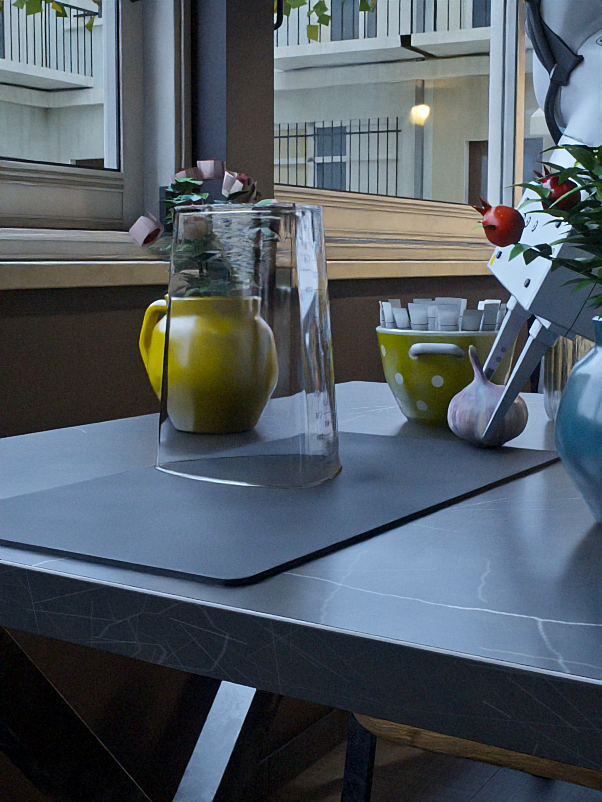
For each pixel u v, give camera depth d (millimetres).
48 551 532
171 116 1720
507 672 391
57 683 1474
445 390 923
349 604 457
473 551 540
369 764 1470
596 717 376
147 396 1601
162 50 1717
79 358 1474
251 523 583
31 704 813
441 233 2607
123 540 546
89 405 1496
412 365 926
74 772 853
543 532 578
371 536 569
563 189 606
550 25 767
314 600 462
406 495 653
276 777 1958
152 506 621
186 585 482
